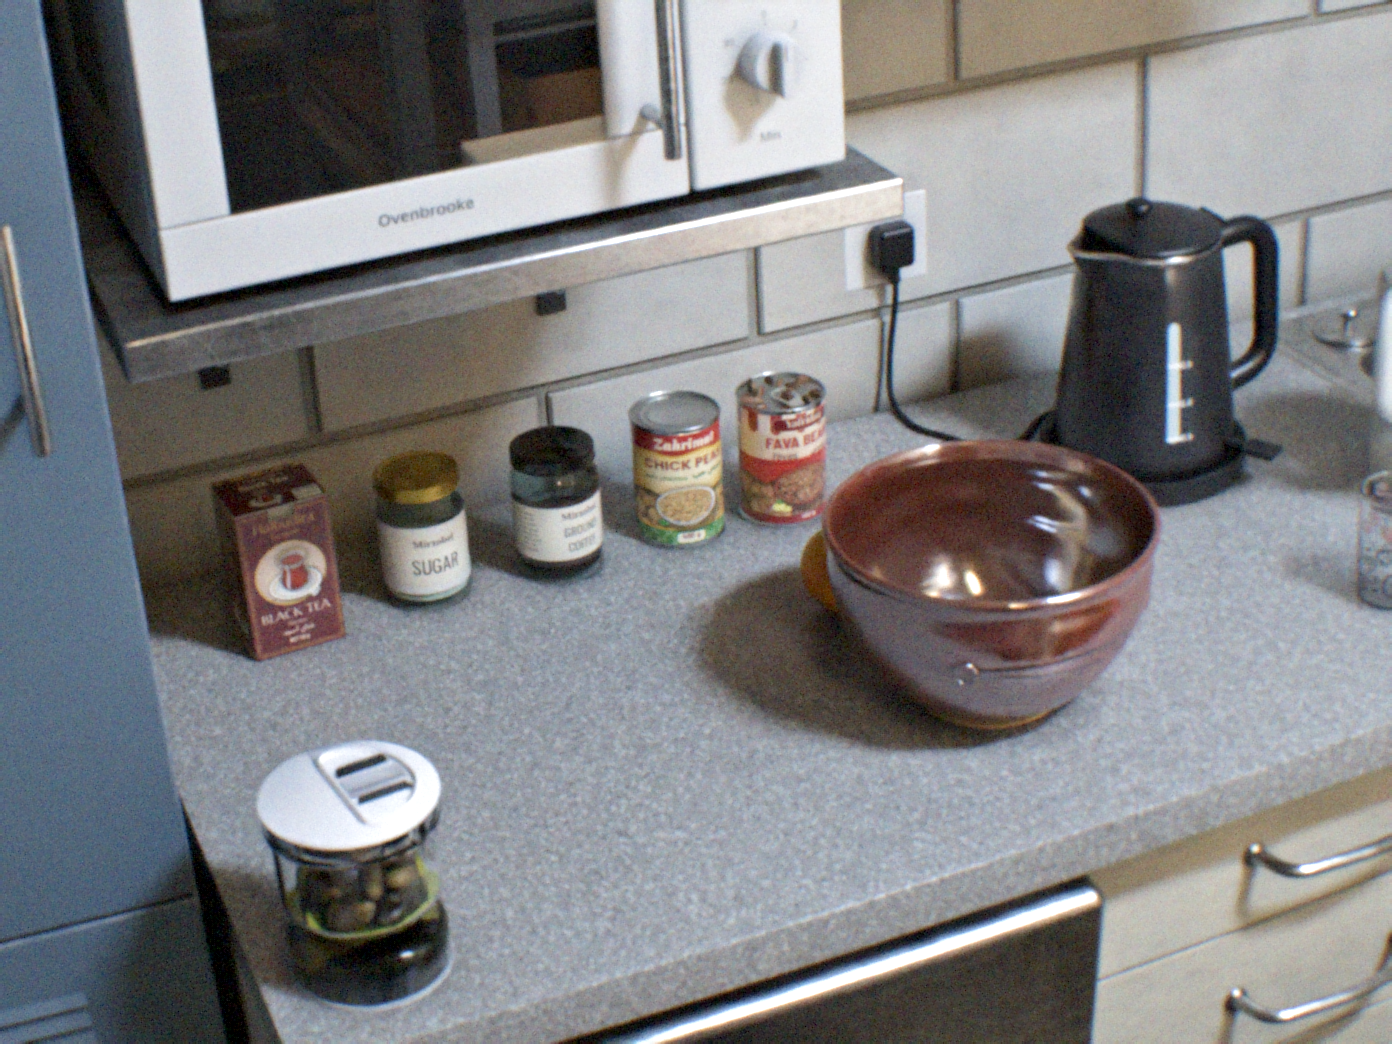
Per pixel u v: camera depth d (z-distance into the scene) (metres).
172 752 1.687
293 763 1.426
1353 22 2.083
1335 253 2.186
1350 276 2.204
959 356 2.093
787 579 1.823
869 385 2.071
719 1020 1.460
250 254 1.414
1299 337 2.113
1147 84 2.039
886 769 1.578
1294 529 1.805
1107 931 1.598
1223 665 1.643
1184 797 1.510
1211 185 2.104
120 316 1.437
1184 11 2.019
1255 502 1.851
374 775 1.400
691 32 1.446
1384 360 1.725
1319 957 1.694
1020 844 1.484
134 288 1.476
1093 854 1.503
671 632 1.770
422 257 1.475
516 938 1.456
